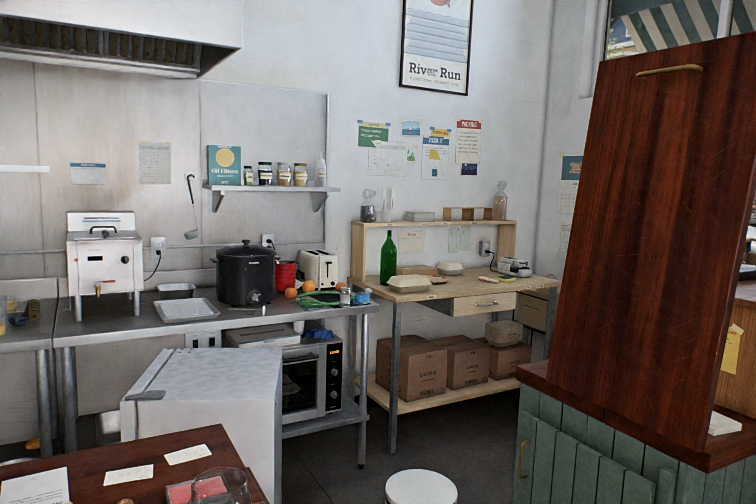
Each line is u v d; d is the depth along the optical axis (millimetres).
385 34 3229
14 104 2387
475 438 3172
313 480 2687
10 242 2451
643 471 1399
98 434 2279
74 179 2539
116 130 2597
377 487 2645
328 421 2681
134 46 2459
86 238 2181
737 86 1226
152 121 2669
